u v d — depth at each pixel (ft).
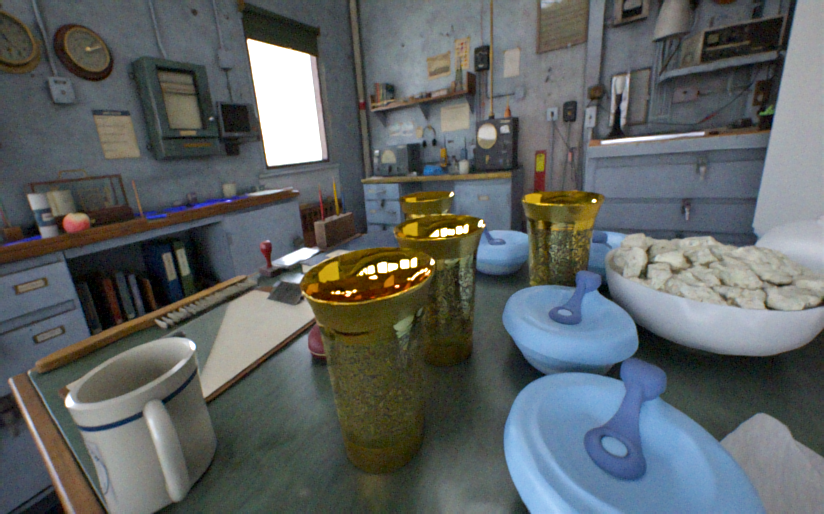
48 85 4.787
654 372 0.676
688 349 1.144
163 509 0.792
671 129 6.533
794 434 0.808
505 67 8.421
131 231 4.526
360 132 11.296
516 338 1.073
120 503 0.754
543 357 1.019
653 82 6.851
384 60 10.358
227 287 2.125
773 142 3.529
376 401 0.749
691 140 4.244
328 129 9.919
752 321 0.922
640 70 6.932
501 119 7.884
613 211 4.999
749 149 4.057
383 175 10.222
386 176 10.210
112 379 0.852
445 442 0.889
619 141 4.954
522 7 7.903
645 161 4.659
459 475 0.797
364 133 11.151
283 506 0.769
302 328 1.547
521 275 1.899
